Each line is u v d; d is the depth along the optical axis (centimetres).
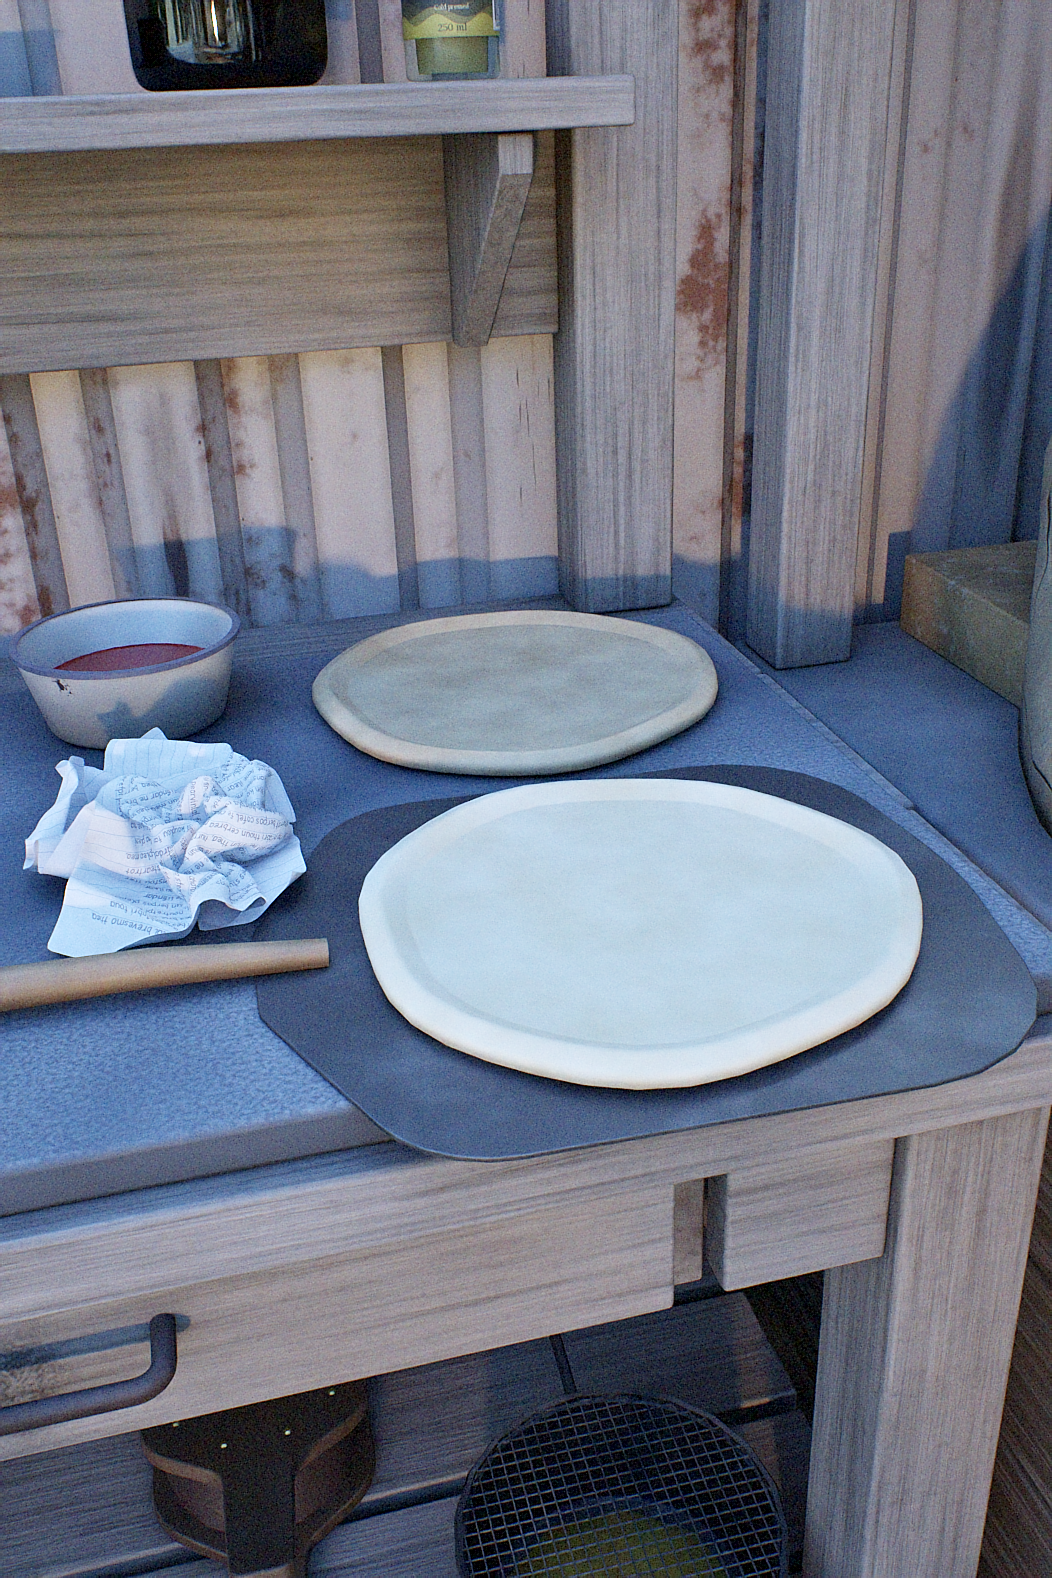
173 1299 57.1
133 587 101.4
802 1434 98.3
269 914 62.4
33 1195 49.2
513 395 101.8
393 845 67.6
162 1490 94.7
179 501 99.1
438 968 56.8
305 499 101.8
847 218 92.3
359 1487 94.4
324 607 104.9
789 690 102.5
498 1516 83.4
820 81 88.3
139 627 86.5
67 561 101.3
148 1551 92.1
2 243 86.3
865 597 116.0
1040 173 104.7
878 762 91.1
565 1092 50.7
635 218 91.6
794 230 92.2
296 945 57.9
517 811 68.7
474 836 66.6
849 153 90.6
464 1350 62.3
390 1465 97.1
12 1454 58.3
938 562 107.9
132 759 73.5
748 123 100.5
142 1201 50.0
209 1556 91.2
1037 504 119.2
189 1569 90.8
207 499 99.5
